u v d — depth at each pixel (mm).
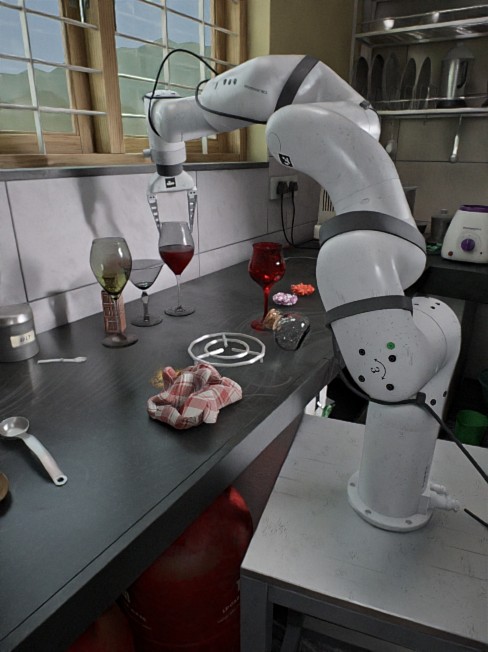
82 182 999
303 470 699
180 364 846
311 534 580
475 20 1666
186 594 806
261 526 592
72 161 1077
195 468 566
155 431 642
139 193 1149
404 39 1989
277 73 574
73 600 401
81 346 923
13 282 910
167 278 1311
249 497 1087
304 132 500
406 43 2029
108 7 1067
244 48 1544
